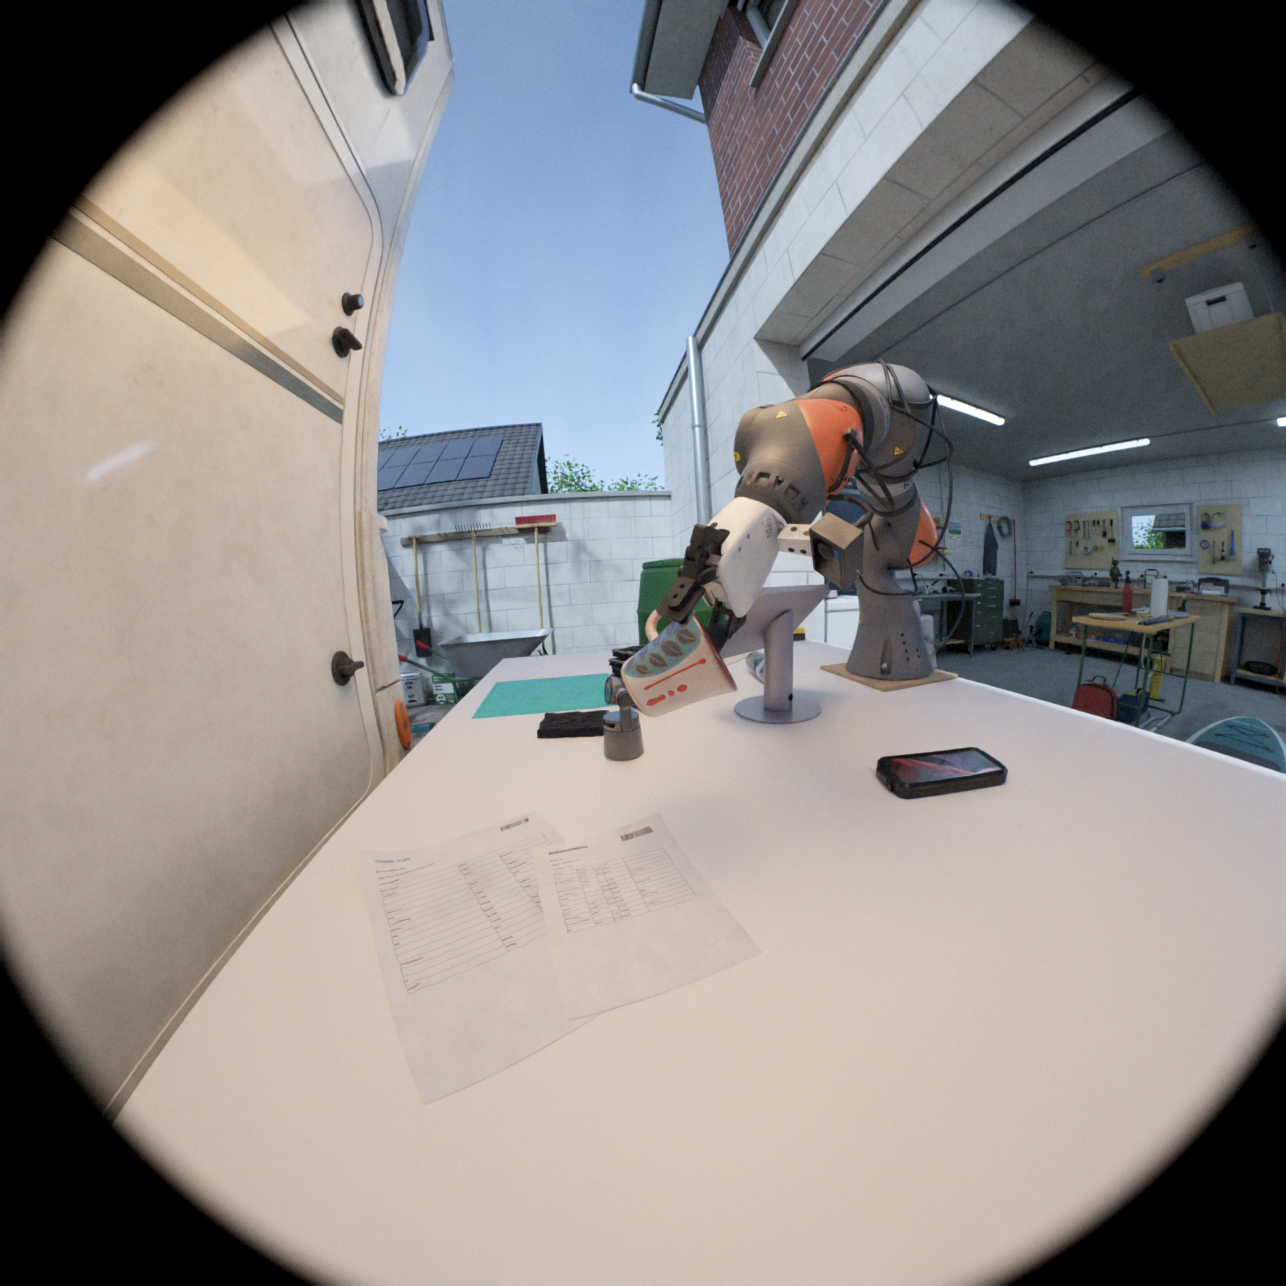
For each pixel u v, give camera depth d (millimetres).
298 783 426
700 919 284
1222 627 1761
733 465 2111
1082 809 307
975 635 4095
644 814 454
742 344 1755
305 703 472
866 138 580
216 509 295
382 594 720
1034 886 234
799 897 298
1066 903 202
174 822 209
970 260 1069
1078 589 3513
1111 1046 81
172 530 234
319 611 524
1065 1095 72
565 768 583
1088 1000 118
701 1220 70
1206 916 109
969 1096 100
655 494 3628
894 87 390
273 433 377
